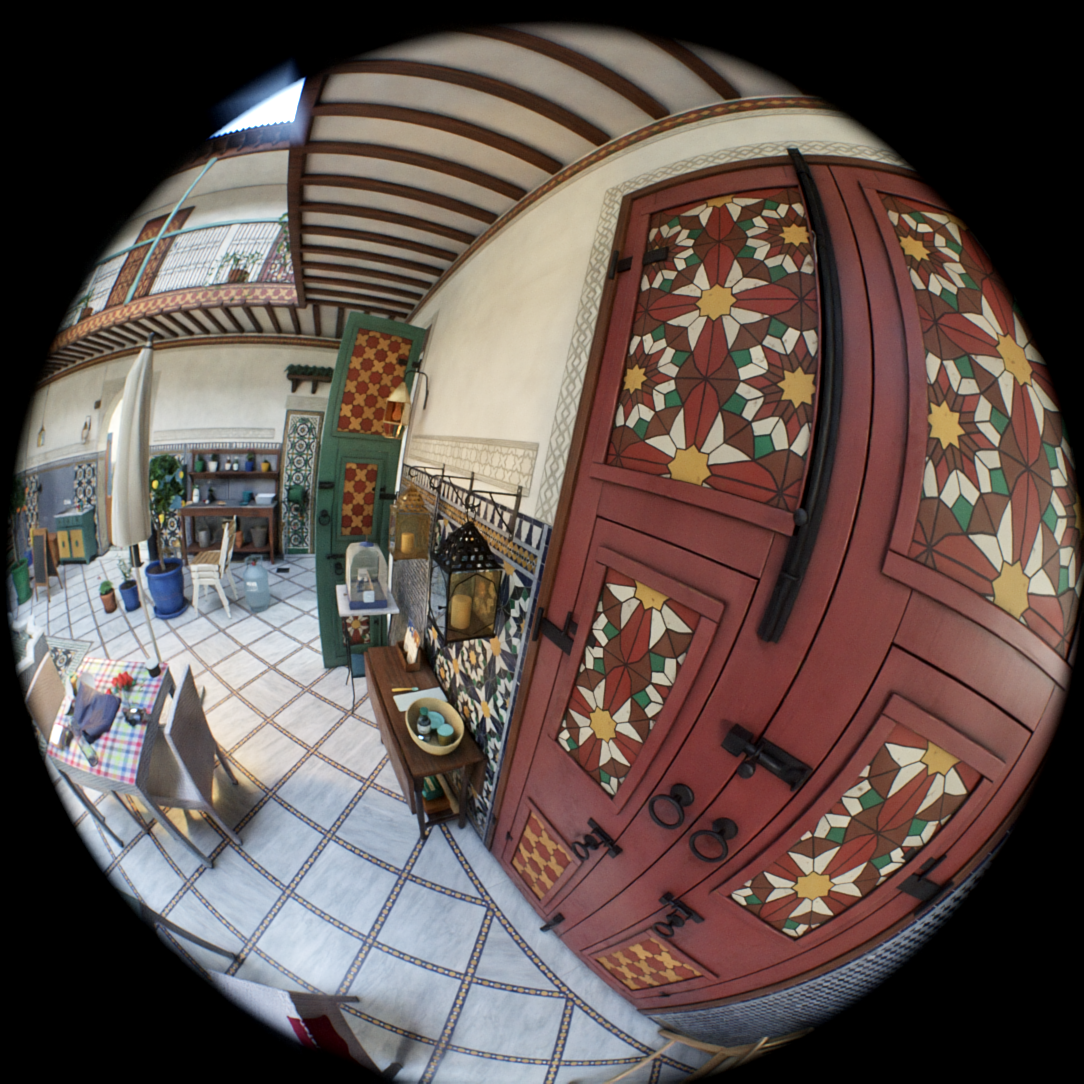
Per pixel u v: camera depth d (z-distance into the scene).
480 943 0.779
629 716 0.673
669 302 0.548
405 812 1.424
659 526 0.622
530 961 0.716
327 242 1.294
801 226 0.259
